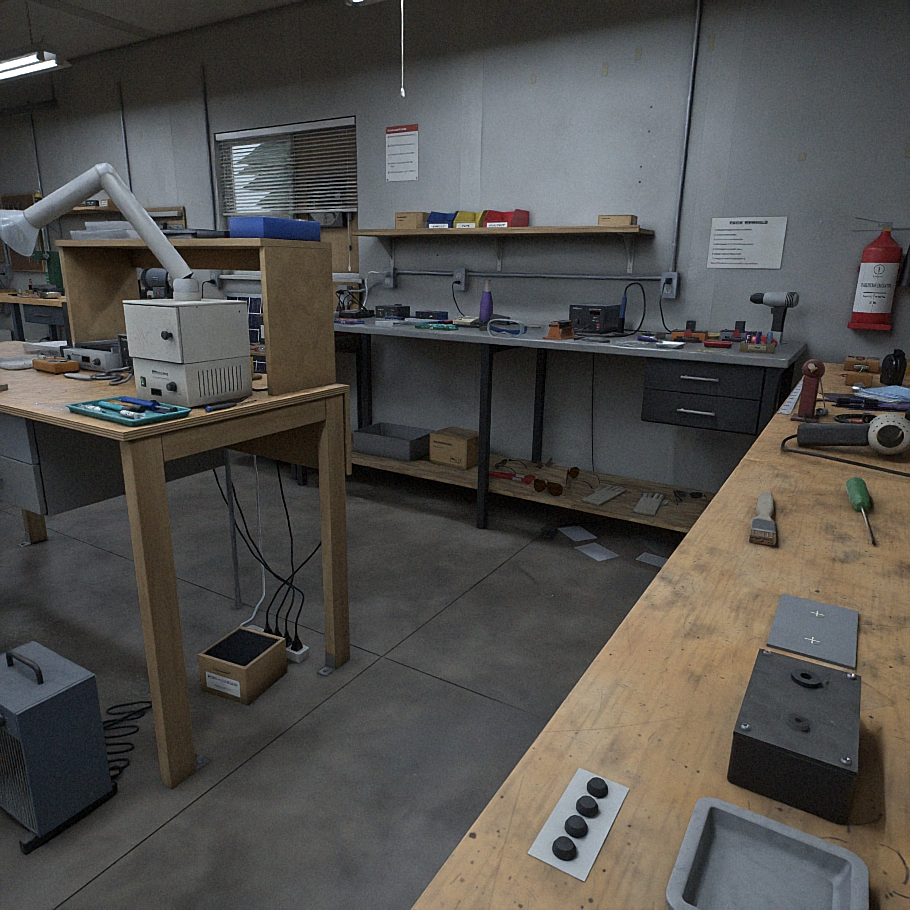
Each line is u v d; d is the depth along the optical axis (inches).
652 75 115.41
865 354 108.27
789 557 26.97
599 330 119.58
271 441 80.74
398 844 55.73
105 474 69.40
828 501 33.70
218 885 51.76
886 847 13.38
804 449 43.59
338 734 68.67
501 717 71.71
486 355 114.51
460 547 115.10
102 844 55.22
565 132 125.31
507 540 118.41
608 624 90.93
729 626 21.63
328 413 71.26
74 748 55.59
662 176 118.21
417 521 126.50
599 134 122.20
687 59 112.09
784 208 109.60
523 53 126.10
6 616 90.22
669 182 117.83
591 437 136.33
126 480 53.52
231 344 62.12
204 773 63.10
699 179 115.20
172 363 58.97
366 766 64.35
